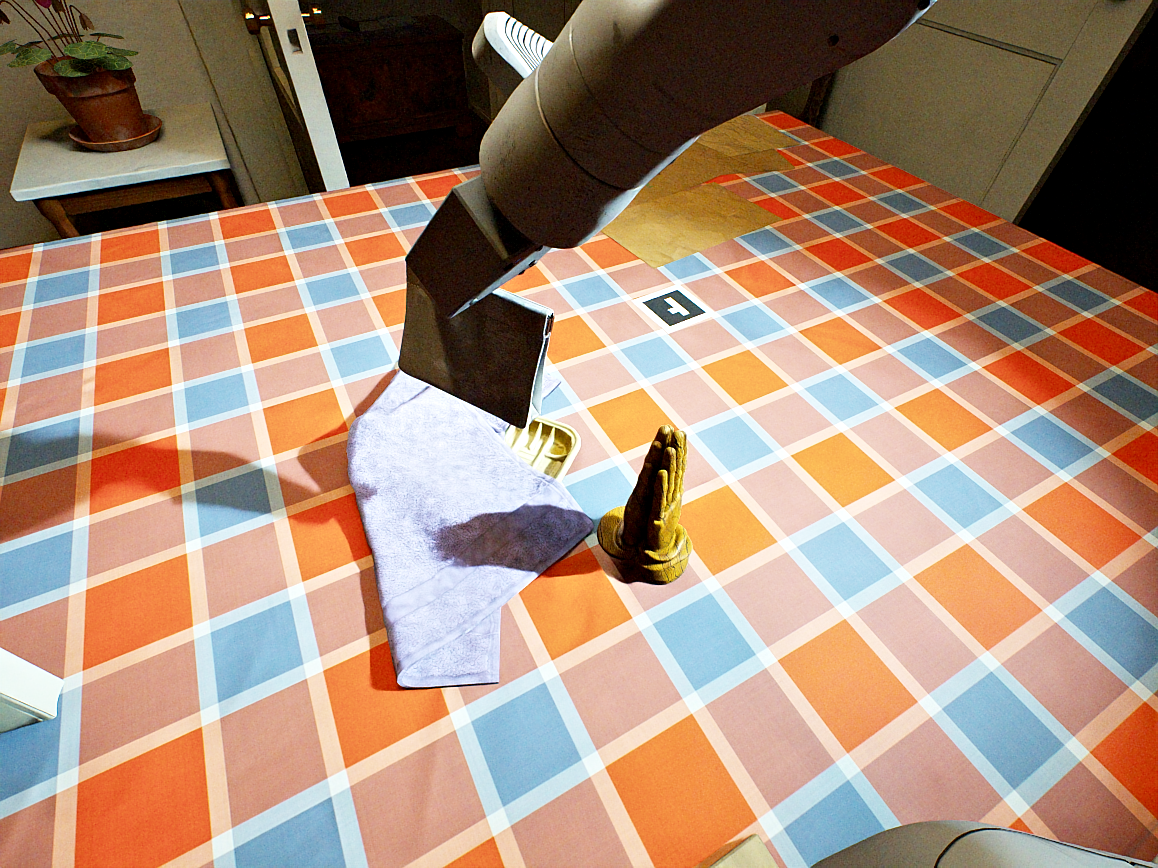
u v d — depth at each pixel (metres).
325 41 2.654
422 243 0.321
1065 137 1.458
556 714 0.406
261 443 0.568
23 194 0.956
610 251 0.839
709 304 0.756
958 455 0.587
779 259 0.839
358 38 2.706
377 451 0.523
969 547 0.512
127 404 0.598
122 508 0.511
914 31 1.712
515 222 0.279
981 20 1.541
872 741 0.401
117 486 0.527
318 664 0.424
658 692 0.419
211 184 1.093
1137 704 0.424
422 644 0.420
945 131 1.718
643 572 0.477
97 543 0.486
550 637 0.444
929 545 0.512
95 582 0.462
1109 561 0.507
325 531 0.502
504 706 0.409
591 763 0.386
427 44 2.803
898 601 0.474
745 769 0.386
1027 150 1.541
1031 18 1.443
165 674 0.416
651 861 0.351
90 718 0.395
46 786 0.367
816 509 0.535
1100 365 0.695
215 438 0.570
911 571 0.494
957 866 0.093
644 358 0.676
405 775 0.378
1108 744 0.405
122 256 0.788
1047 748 0.401
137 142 1.062
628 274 0.799
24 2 1.046
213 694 0.408
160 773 0.374
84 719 0.394
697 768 0.386
